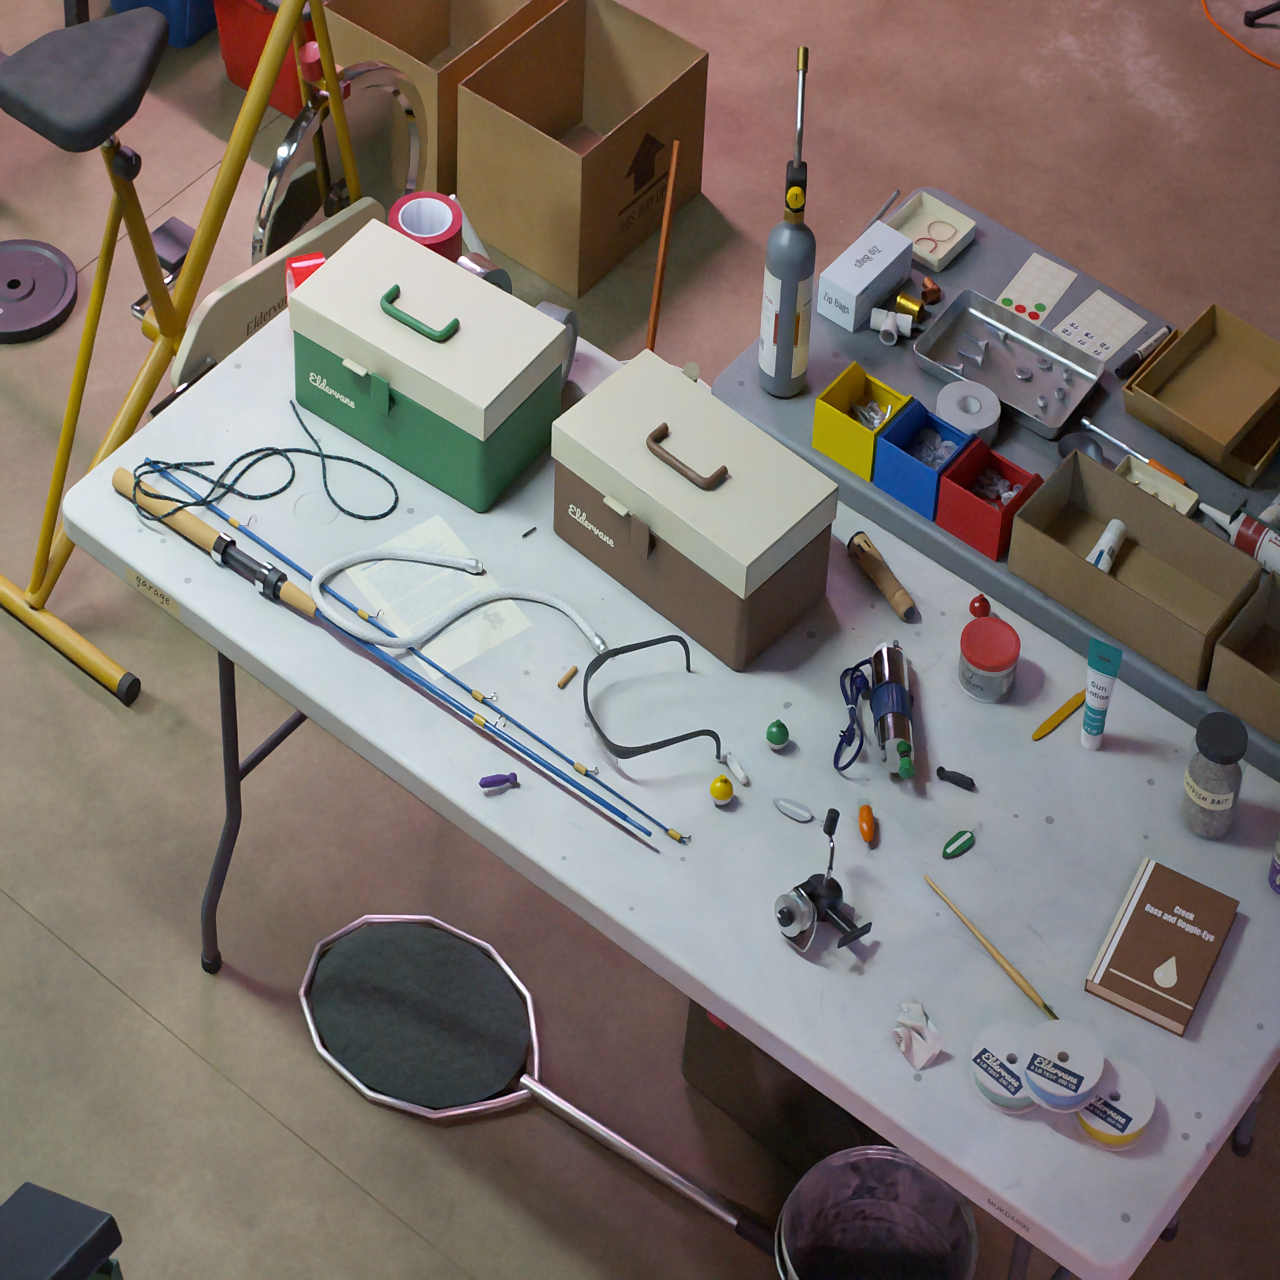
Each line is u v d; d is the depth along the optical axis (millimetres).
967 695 4378
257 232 5596
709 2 6778
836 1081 3948
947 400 4717
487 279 4731
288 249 5553
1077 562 4444
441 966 5007
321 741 5334
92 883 5108
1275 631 4482
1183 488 4646
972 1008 4022
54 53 5023
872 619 4468
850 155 6447
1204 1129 3909
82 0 6216
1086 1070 3888
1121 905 4115
